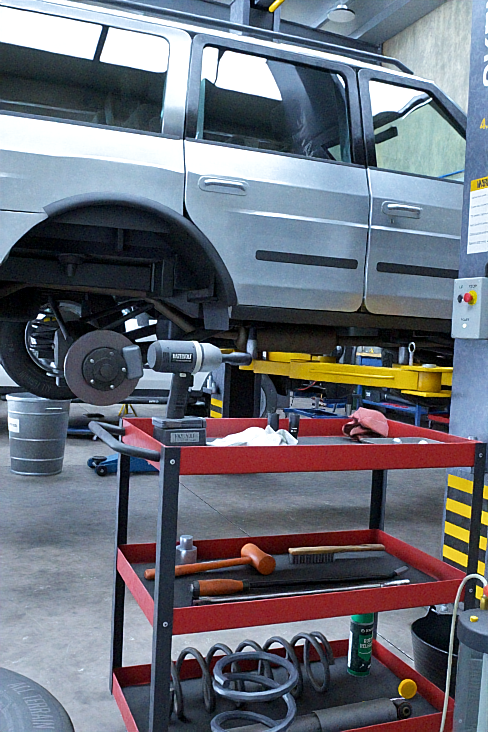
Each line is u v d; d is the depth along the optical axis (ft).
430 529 13.589
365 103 11.156
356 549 6.537
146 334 14.258
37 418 16.377
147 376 22.664
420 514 14.746
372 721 5.522
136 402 22.324
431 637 7.350
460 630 4.930
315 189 10.434
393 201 10.913
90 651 7.734
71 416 27.634
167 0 33.020
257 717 4.616
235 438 6.026
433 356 16.847
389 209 10.813
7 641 7.849
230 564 6.037
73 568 10.380
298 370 11.214
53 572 10.160
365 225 10.771
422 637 7.278
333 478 18.111
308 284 10.506
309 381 28.974
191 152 9.802
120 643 6.135
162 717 4.738
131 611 8.913
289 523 13.544
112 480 16.521
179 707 5.544
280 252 10.284
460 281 9.261
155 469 17.560
